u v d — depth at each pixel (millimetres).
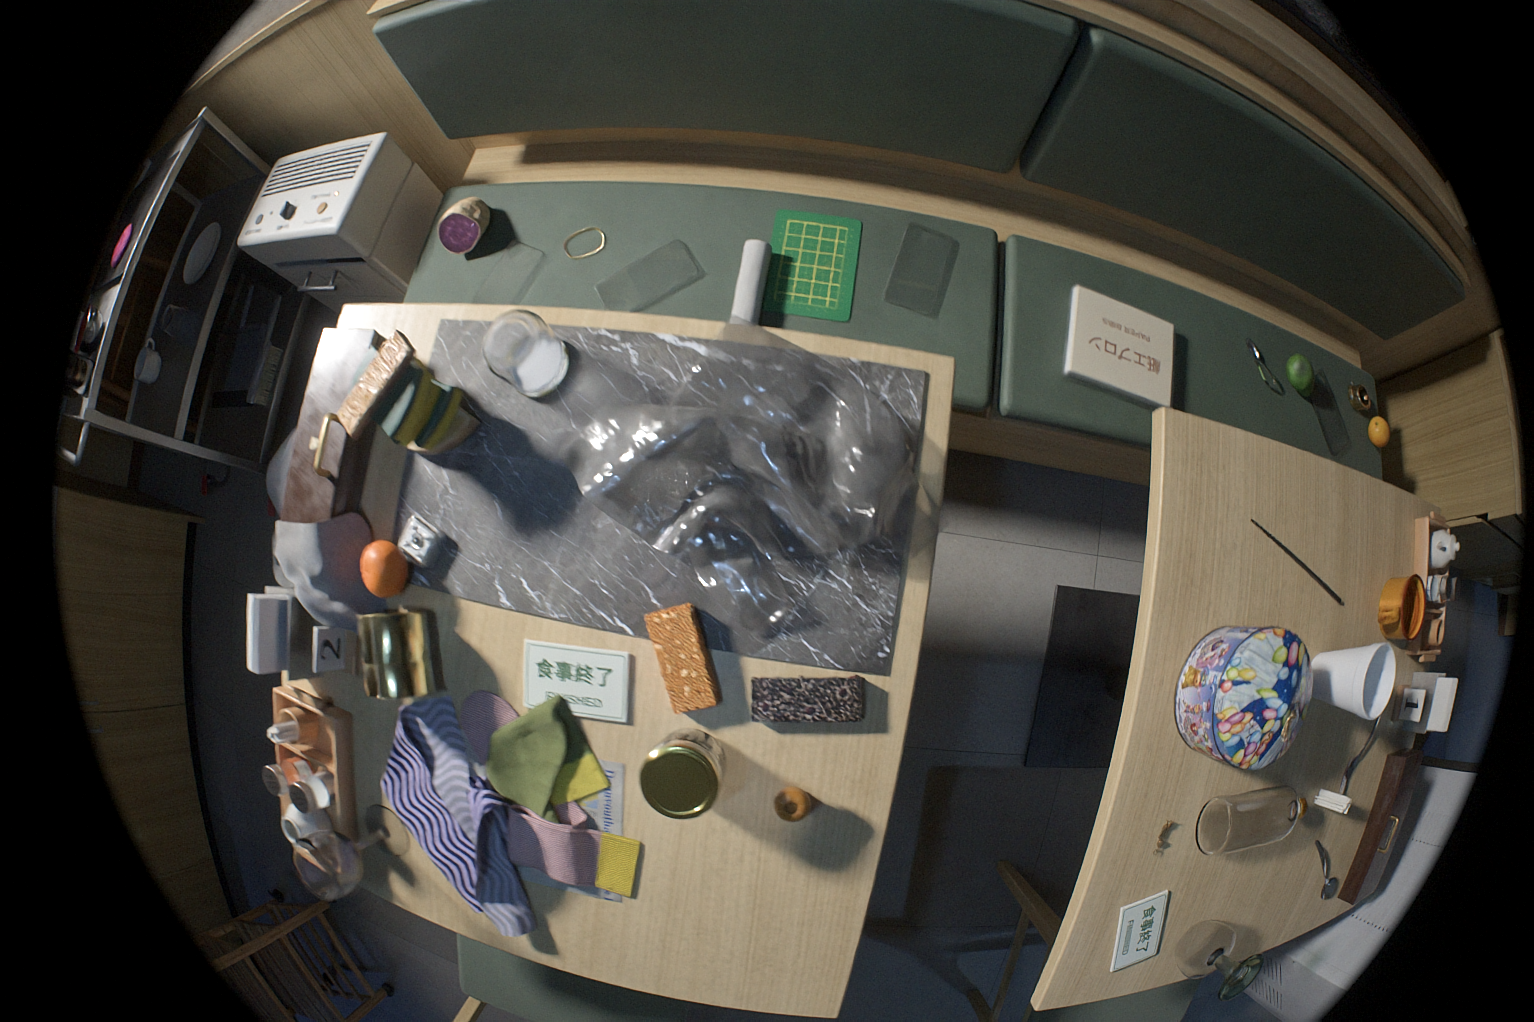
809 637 618
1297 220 706
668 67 751
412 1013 1193
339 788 563
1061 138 767
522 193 970
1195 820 594
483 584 623
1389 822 518
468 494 633
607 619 620
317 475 578
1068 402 928
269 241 823
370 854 589
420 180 996
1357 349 1011
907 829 1285
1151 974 568
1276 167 615
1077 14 530
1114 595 1324
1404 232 539
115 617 863
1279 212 713
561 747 597
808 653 617
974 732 1308
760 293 916
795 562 626
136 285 910
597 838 591
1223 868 584
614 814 601
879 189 1030
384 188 893
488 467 636
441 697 612
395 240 989
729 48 704
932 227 958
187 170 817
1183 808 597
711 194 965
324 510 574
